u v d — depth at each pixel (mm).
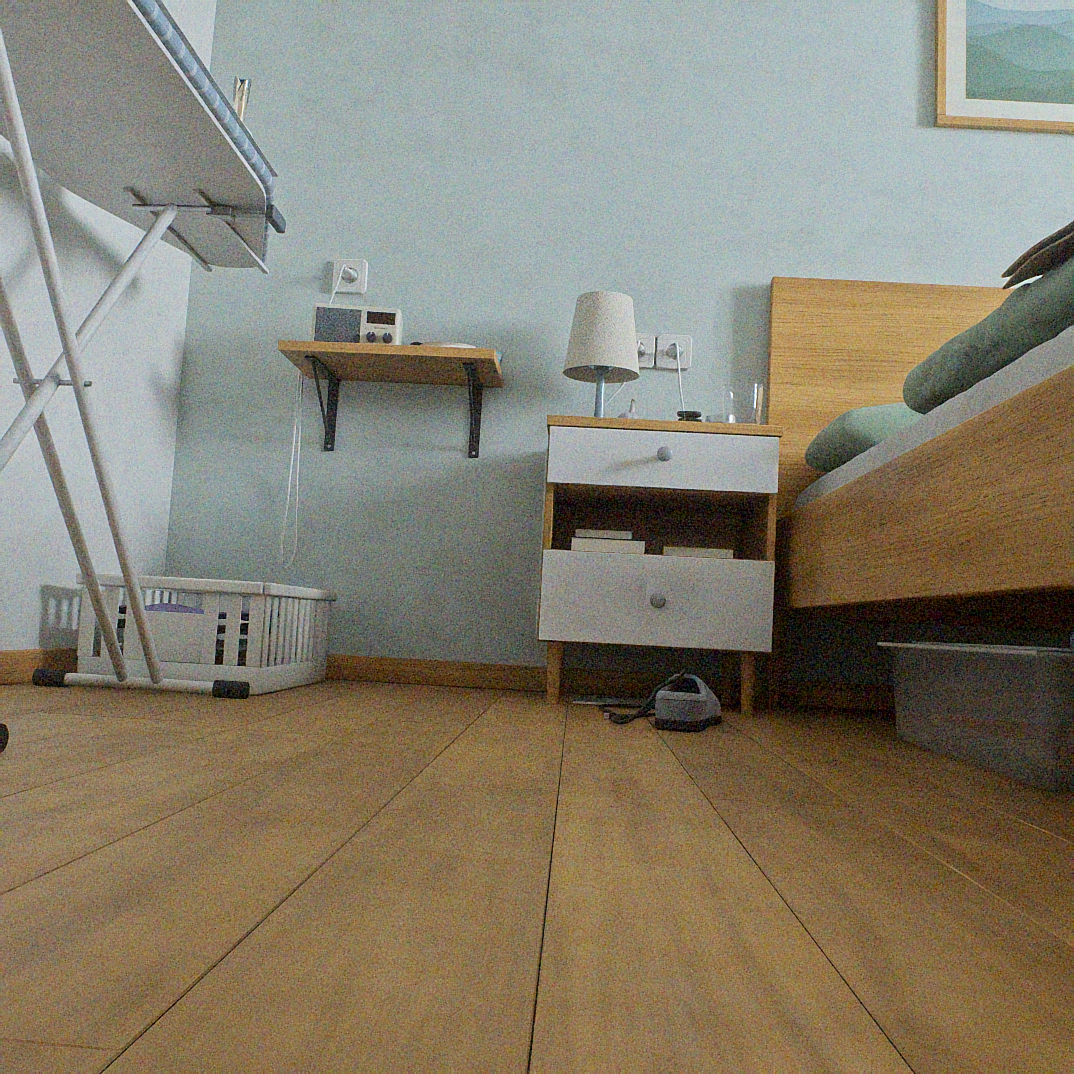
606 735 1517
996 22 2494
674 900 607
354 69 2552
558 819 842
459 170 2521
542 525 2376
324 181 2531
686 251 2484
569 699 2210
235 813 790
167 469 2452
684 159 2503
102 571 2140
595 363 2259
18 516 1804
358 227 2518
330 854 675
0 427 1732
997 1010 445
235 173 1685
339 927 518
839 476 1940
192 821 751
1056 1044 408
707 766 1225
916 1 2514
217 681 1775
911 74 2500
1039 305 1274
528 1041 389
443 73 2543
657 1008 430
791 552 2058
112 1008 395
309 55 2559
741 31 2524
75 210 1942
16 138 1225
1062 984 483
